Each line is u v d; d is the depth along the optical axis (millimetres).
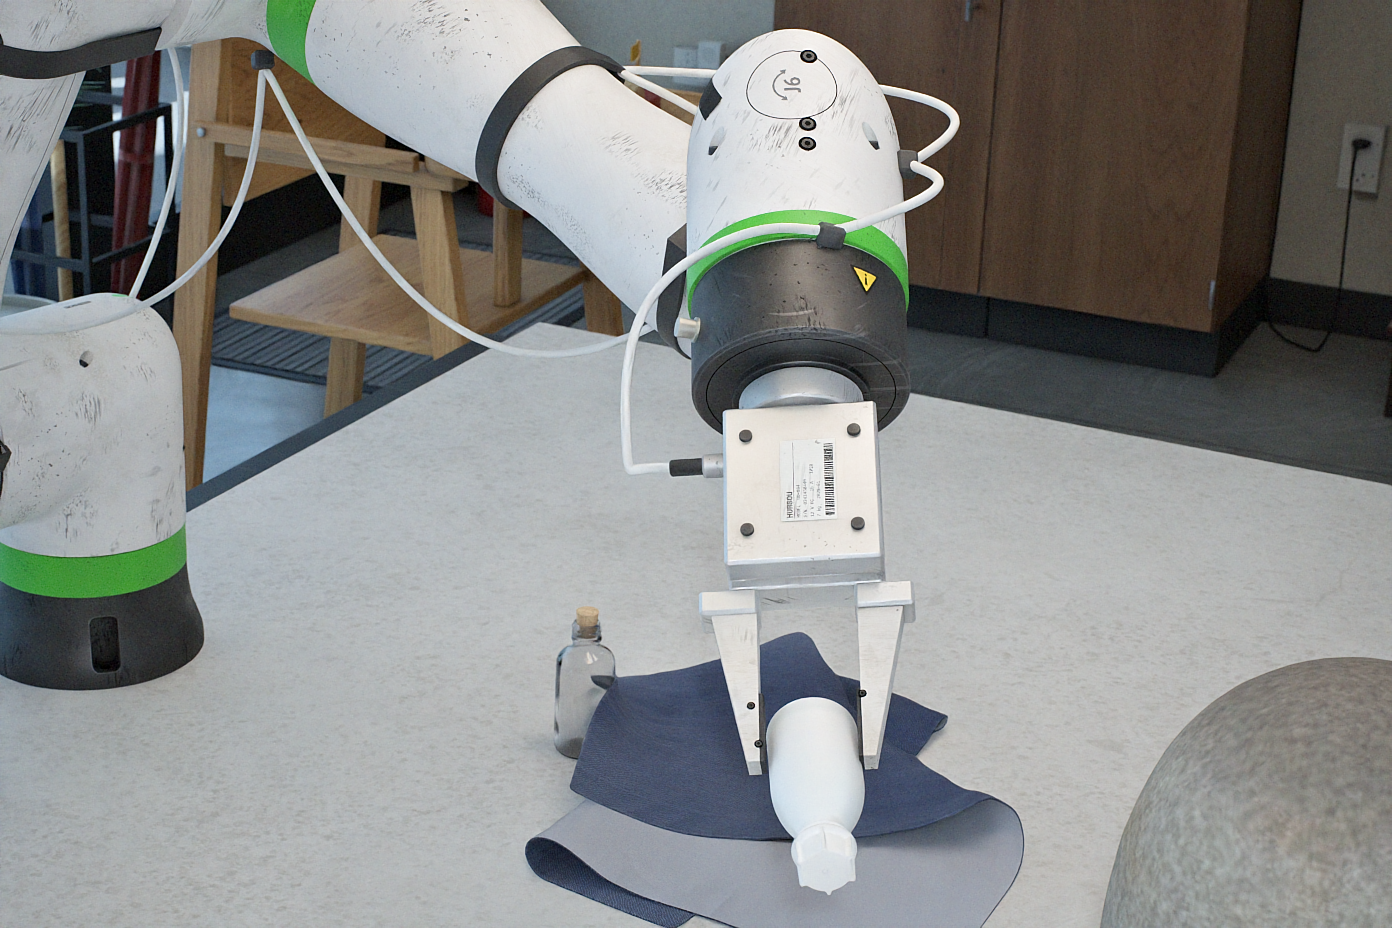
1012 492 2225
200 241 3079
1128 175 4591
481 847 1627
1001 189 4696
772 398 1168
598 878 1594
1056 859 1641
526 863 1611
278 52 1522
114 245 4313
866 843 1647
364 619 1934
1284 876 932
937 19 4644
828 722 1097
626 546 2082
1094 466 2290
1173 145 4541
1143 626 1977
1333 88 4859
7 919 1527
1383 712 953
